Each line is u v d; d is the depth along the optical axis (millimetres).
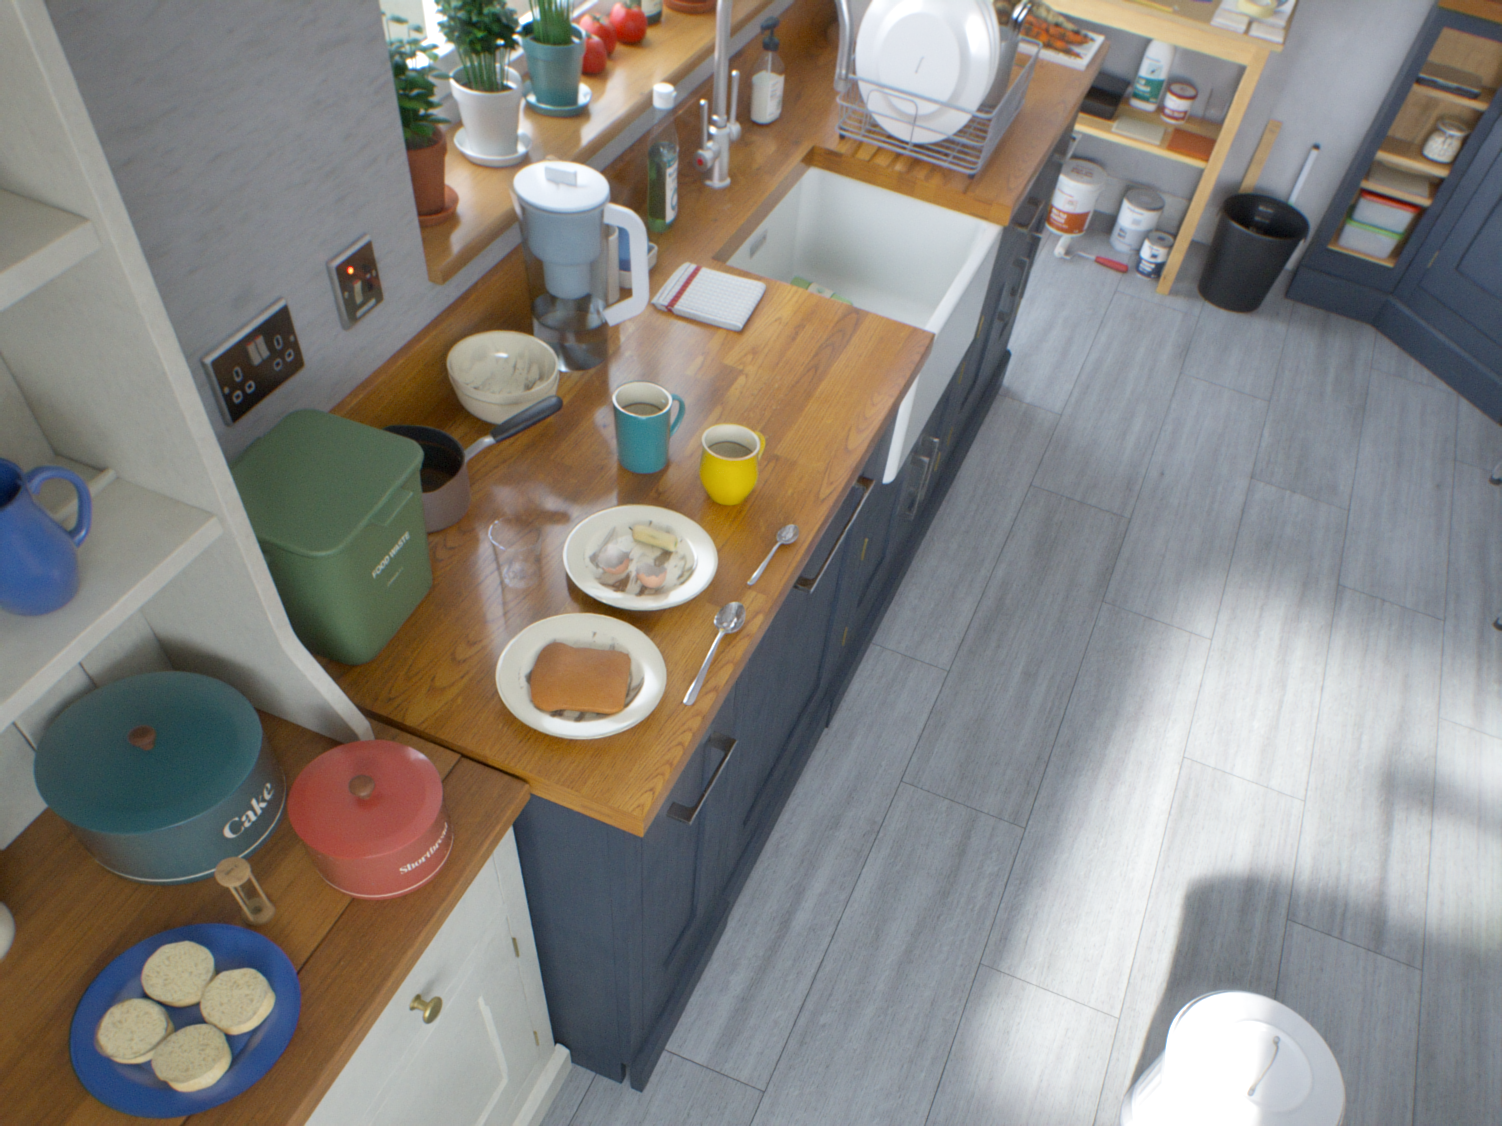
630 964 1551
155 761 1060
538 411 1424
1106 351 3502
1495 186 3300
